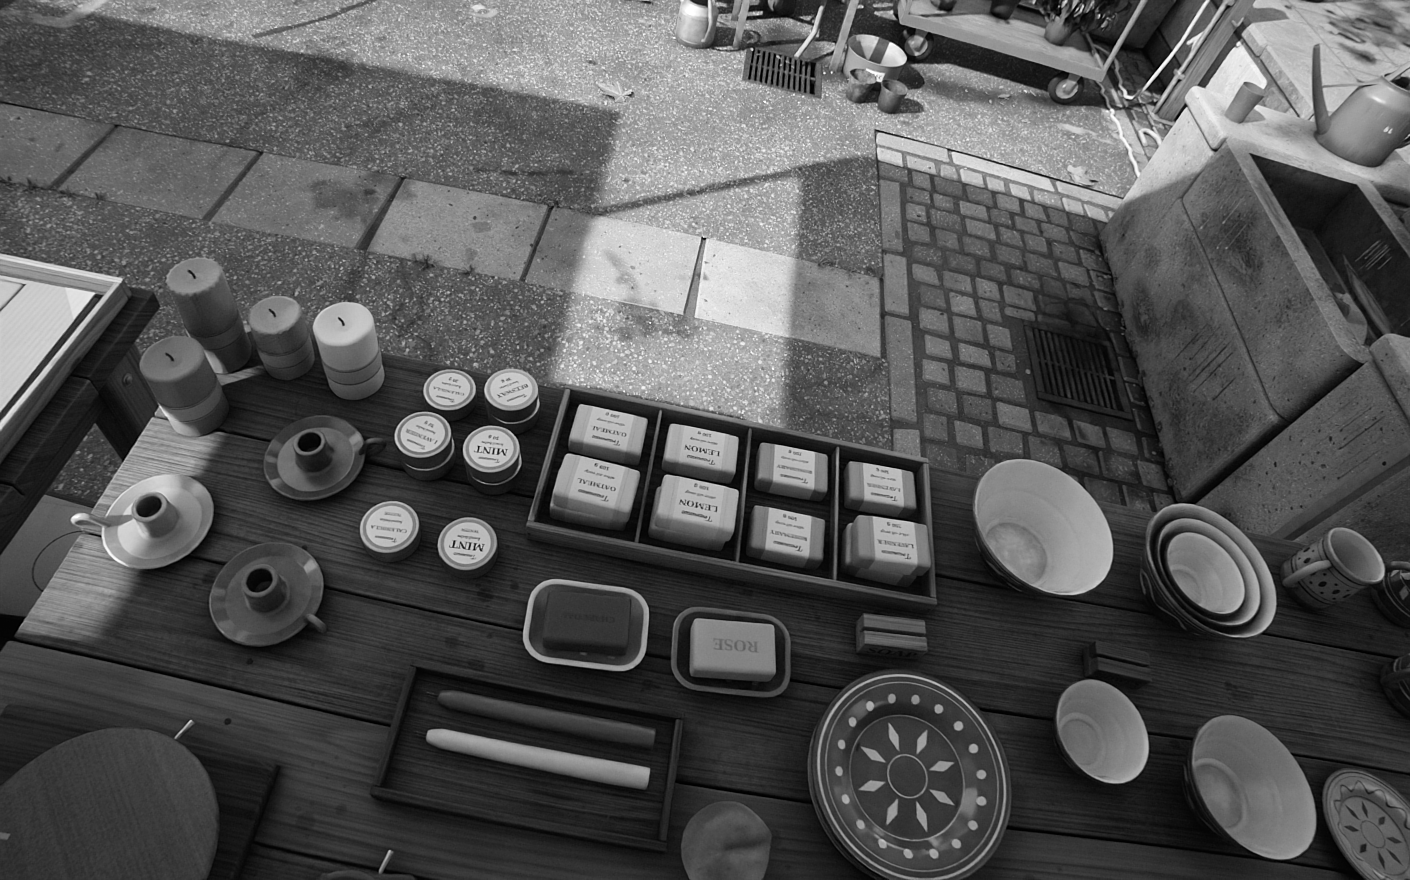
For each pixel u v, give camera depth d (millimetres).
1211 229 2122
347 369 878
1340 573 925
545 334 2044
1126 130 3375
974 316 2398
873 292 2368
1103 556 890
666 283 2232
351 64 2629
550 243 2249
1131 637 916
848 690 777
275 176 2232
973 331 2351
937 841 713
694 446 928
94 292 890
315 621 727
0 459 747
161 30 2582
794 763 765
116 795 584
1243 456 1883
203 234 2048
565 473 845
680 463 914
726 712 784
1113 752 804
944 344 2292
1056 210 2850
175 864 565
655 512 869
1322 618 984
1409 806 825
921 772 755
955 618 892
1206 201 2163
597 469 855
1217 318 2039
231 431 870
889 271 2441
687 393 2010
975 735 773
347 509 840
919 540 873
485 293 2092
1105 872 746
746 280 2298
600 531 873
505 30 2919
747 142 2723
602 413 933
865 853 686
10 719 639
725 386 2045
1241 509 1843
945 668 853
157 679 699
